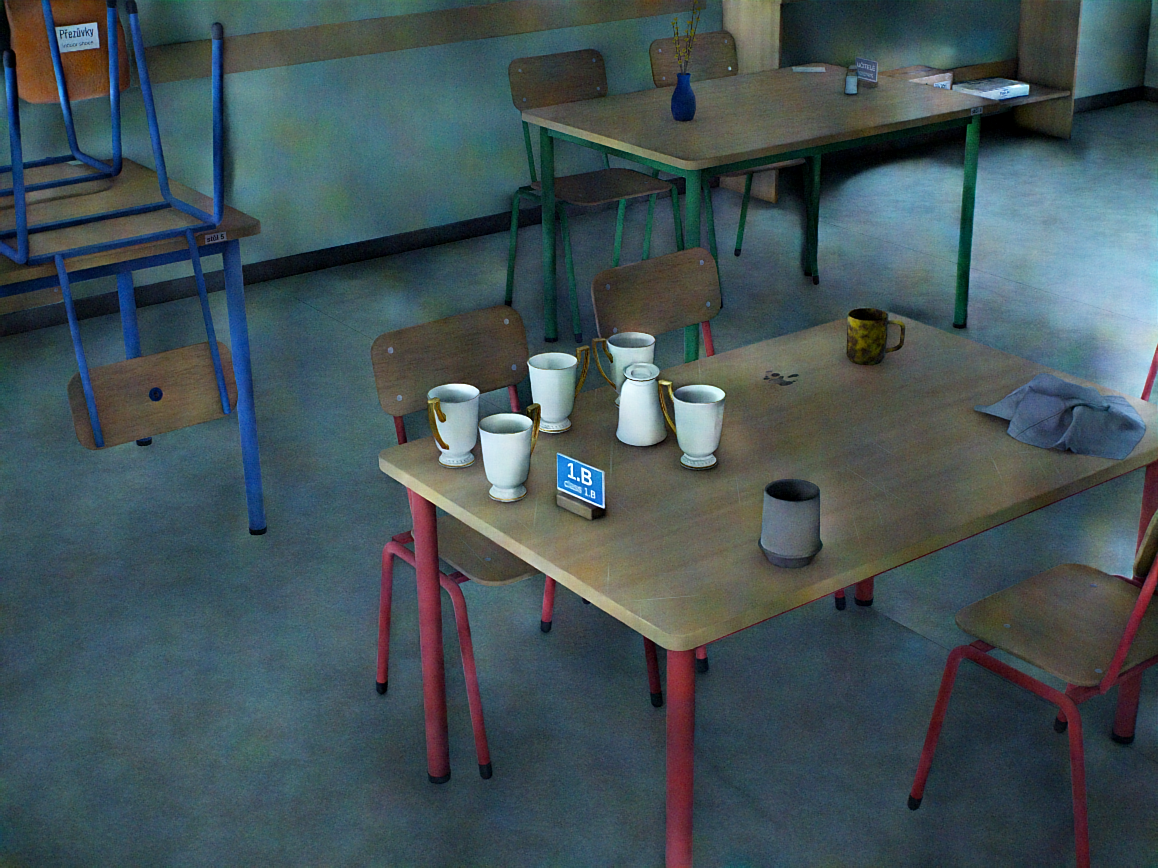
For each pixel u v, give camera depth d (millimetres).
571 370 2885
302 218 5877
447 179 6175
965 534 2584
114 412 3561
